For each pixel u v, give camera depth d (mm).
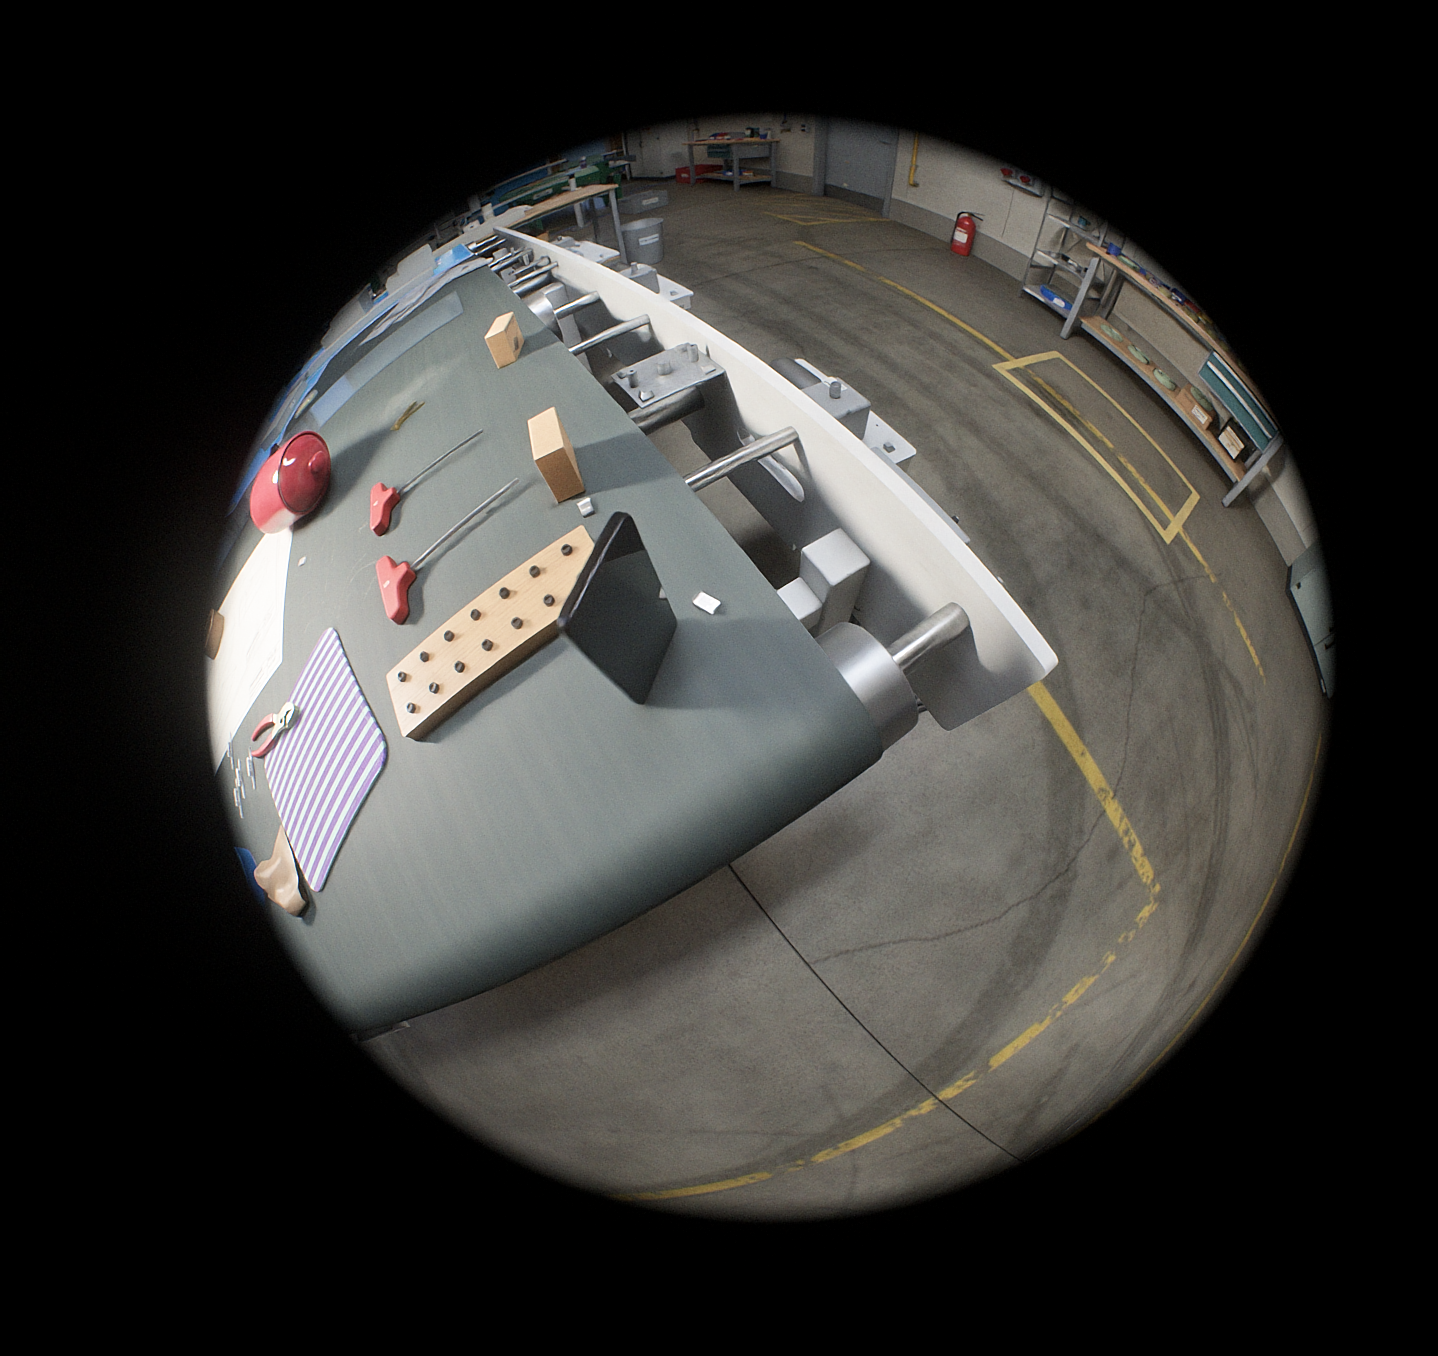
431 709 348
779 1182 735
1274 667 1276
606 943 1047
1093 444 1593
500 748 361
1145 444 1640
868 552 555
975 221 1974
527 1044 915
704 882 1107
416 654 364
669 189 3109
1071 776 1175
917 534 446
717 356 539
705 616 396
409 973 287
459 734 364
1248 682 1254
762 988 1017
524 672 382
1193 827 1093
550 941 328
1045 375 1740
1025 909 1063
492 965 314
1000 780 1178
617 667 298
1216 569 1423
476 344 567
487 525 431
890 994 1004
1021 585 1356
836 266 2037
